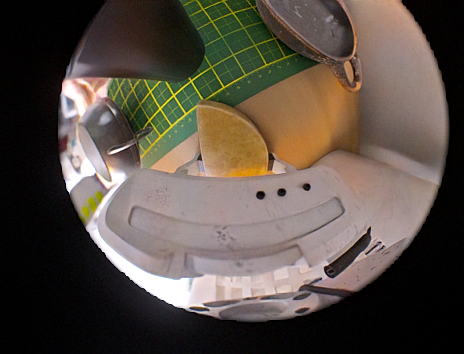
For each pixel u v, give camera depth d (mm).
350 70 117
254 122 117
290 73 101
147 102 79
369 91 111
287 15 64
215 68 86
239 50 84
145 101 77
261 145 94
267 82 101
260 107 112
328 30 72
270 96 110
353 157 121
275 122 122
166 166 113
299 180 70
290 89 111
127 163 51
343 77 70
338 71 70
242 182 68
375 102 108
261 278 103
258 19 73
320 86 117
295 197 55
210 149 83
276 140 131
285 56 94
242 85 97
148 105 80
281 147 136
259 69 95
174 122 95
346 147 181
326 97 124
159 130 93
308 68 102
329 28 70
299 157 151
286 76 102
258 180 71
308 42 51
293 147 141
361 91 130
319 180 68
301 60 98
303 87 113
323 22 68
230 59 86
